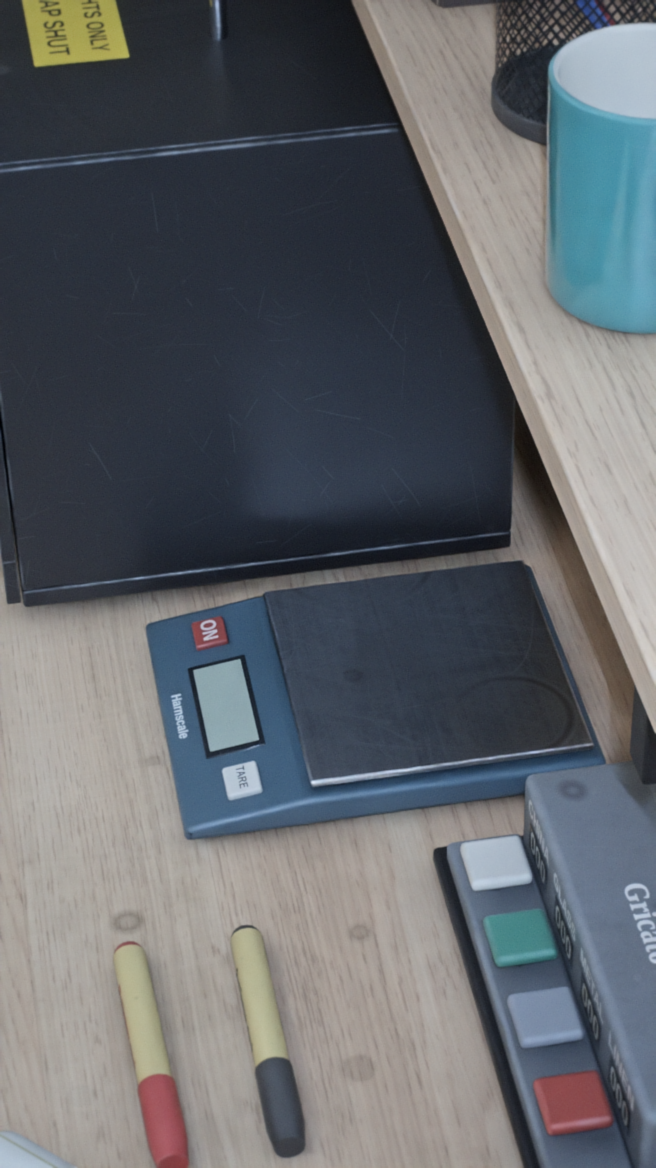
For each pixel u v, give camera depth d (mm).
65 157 1278
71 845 1309
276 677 1375
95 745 1368
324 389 1384
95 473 1392
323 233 1324
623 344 992
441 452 1424
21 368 1342
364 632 1392
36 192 1280
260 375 1371
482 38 1196
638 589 875
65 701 1396
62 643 1434
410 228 1331
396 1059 1194
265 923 1264
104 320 1333
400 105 1170
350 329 1363
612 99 1010
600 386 970
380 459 1420
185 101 1320
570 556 1488
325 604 1411
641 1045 1112
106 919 1268
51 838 1313
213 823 1299
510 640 1385
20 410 1358
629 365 981
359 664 1371
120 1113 1172
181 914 1270
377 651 1379
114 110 1314
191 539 1431
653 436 944
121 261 1313
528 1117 1137
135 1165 1149
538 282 1029
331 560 1458
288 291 1342
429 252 1342
